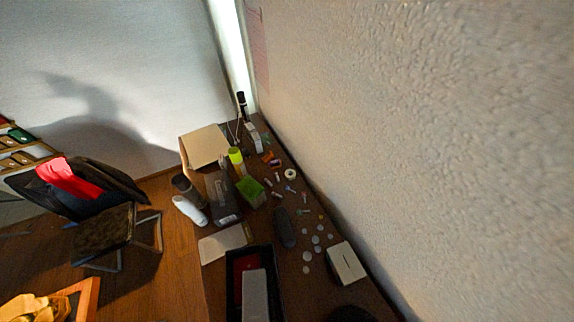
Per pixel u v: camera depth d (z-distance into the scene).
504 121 0.183
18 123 1.438
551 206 0.176
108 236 1.418
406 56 0.243
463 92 0.204
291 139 0.799
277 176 0.791
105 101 1.580
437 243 0.312
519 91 0.167
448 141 0.236
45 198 1.306
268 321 0.431
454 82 0.207
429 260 0.343
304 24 0.413
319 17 0.362
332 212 0.690
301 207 0.712
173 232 1.902
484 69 0.182
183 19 1.422
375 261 0.532
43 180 1.241
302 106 0.580
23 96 1.344
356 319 0.452
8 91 1.294
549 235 0.185
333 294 0.537
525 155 0.179
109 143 1.841
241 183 0.667
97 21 1.243
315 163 0.659
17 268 1.745
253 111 2.056
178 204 0.540
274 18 0.528
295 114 0.655
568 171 0.159
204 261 0.604
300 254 0.607
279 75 0.652
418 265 0.375
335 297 0.532
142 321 1.463
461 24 0.185
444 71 0.212
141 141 1.969
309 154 0.678
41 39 1.195
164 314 1.485
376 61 0.286
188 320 1.455
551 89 0.151
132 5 1.259
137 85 1.597
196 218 0.628
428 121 0.249
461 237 0.269
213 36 1.509
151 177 2.351
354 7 0.285
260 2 0.570
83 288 0.959
